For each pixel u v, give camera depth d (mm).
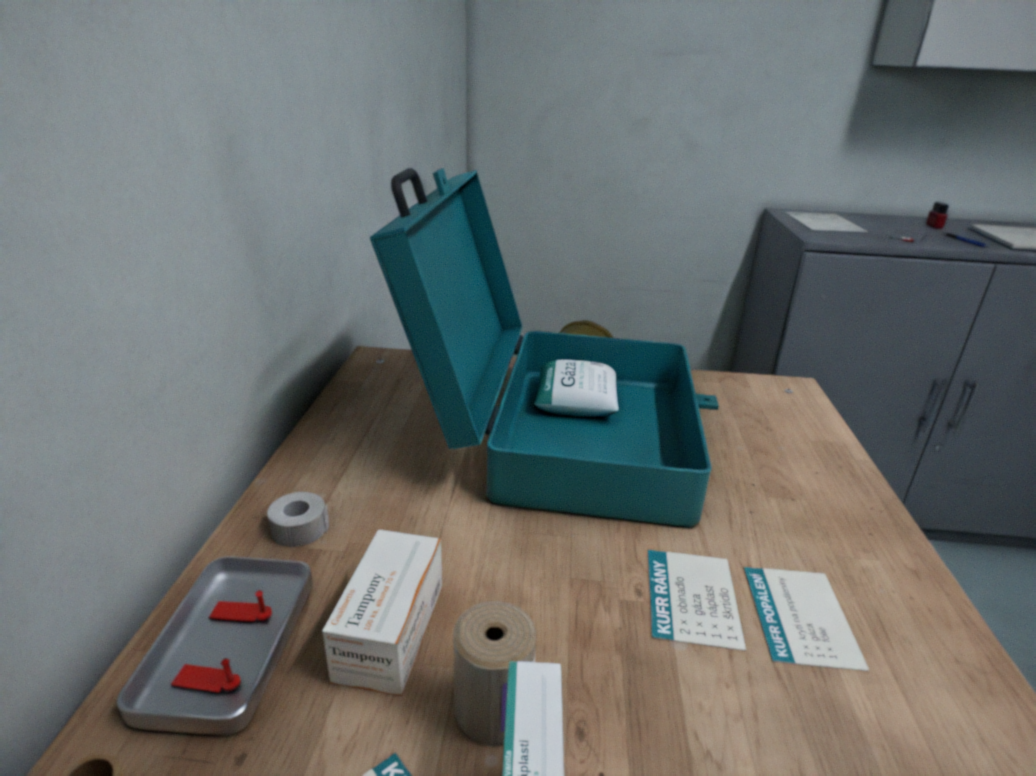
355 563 584
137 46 482
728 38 1776
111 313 477
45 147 406
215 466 641
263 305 718
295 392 823
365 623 455
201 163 578
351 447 752
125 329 493
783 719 460
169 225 538
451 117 1700
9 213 383
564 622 532
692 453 712
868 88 1799
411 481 697
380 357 971
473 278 816
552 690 356
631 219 2027
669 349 883
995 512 1890
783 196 1952
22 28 382
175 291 553
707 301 2126
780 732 451
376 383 896
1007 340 1651
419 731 443
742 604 556
